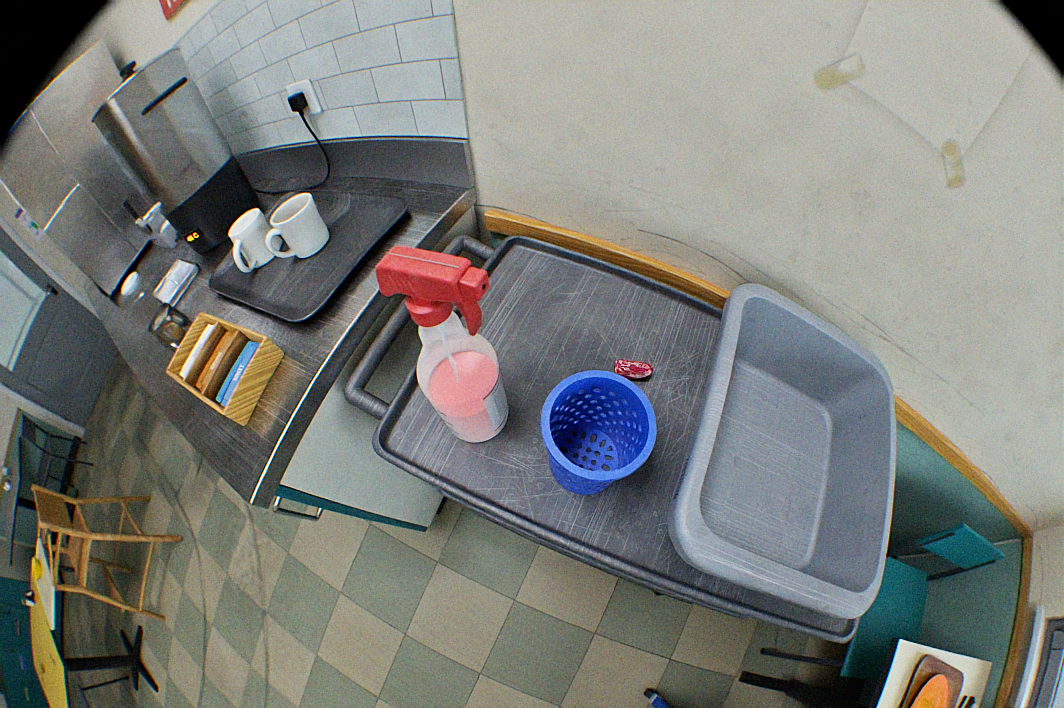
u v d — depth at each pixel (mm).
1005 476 404
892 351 436
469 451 471
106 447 1226
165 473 1217
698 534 318
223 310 454
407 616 1126
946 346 344
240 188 476
